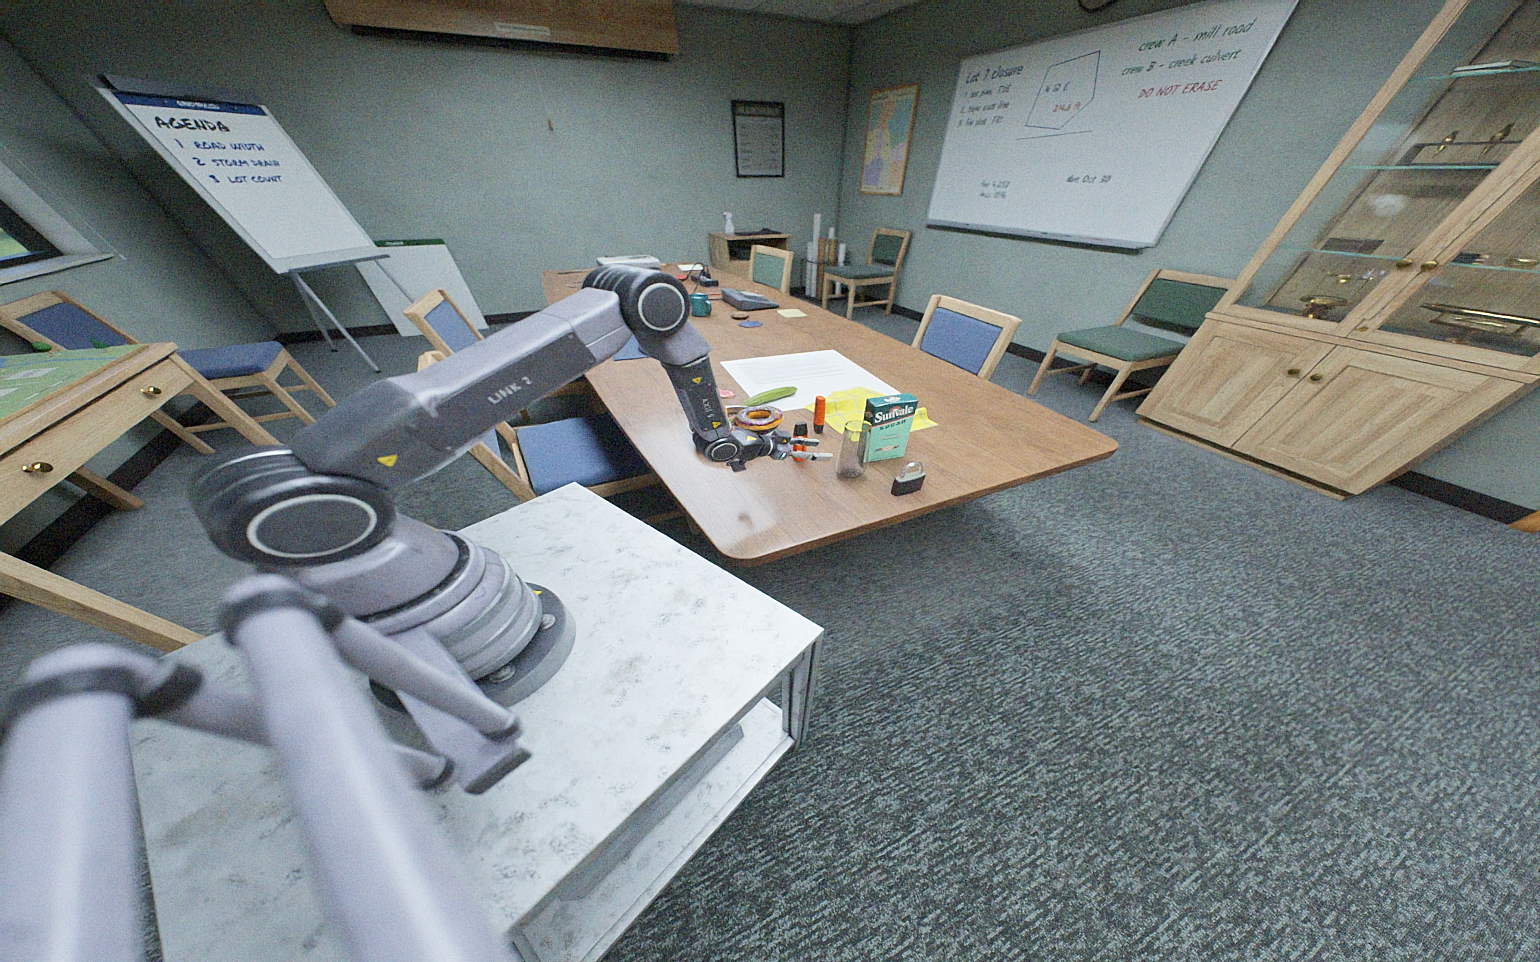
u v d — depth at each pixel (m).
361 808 0.094
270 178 2.519
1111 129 2.381
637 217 3.889
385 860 0.086
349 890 0.082
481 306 3.897
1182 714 1.151
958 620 1.389
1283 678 1.234
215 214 2.938
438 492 1.930
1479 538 1.710
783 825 0.953
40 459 1.073
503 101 3.091
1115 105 2.329
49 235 2.174
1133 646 1.315
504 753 0.317
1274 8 1.789
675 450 0.994
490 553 0.495
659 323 0.456
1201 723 1.132
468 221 3.464
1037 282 3.049
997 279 3.298
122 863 0.095
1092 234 2.642
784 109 3.745
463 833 0.415
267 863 0.397
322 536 0.328
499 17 2.742
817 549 1.648
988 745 1.087
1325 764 1.055
